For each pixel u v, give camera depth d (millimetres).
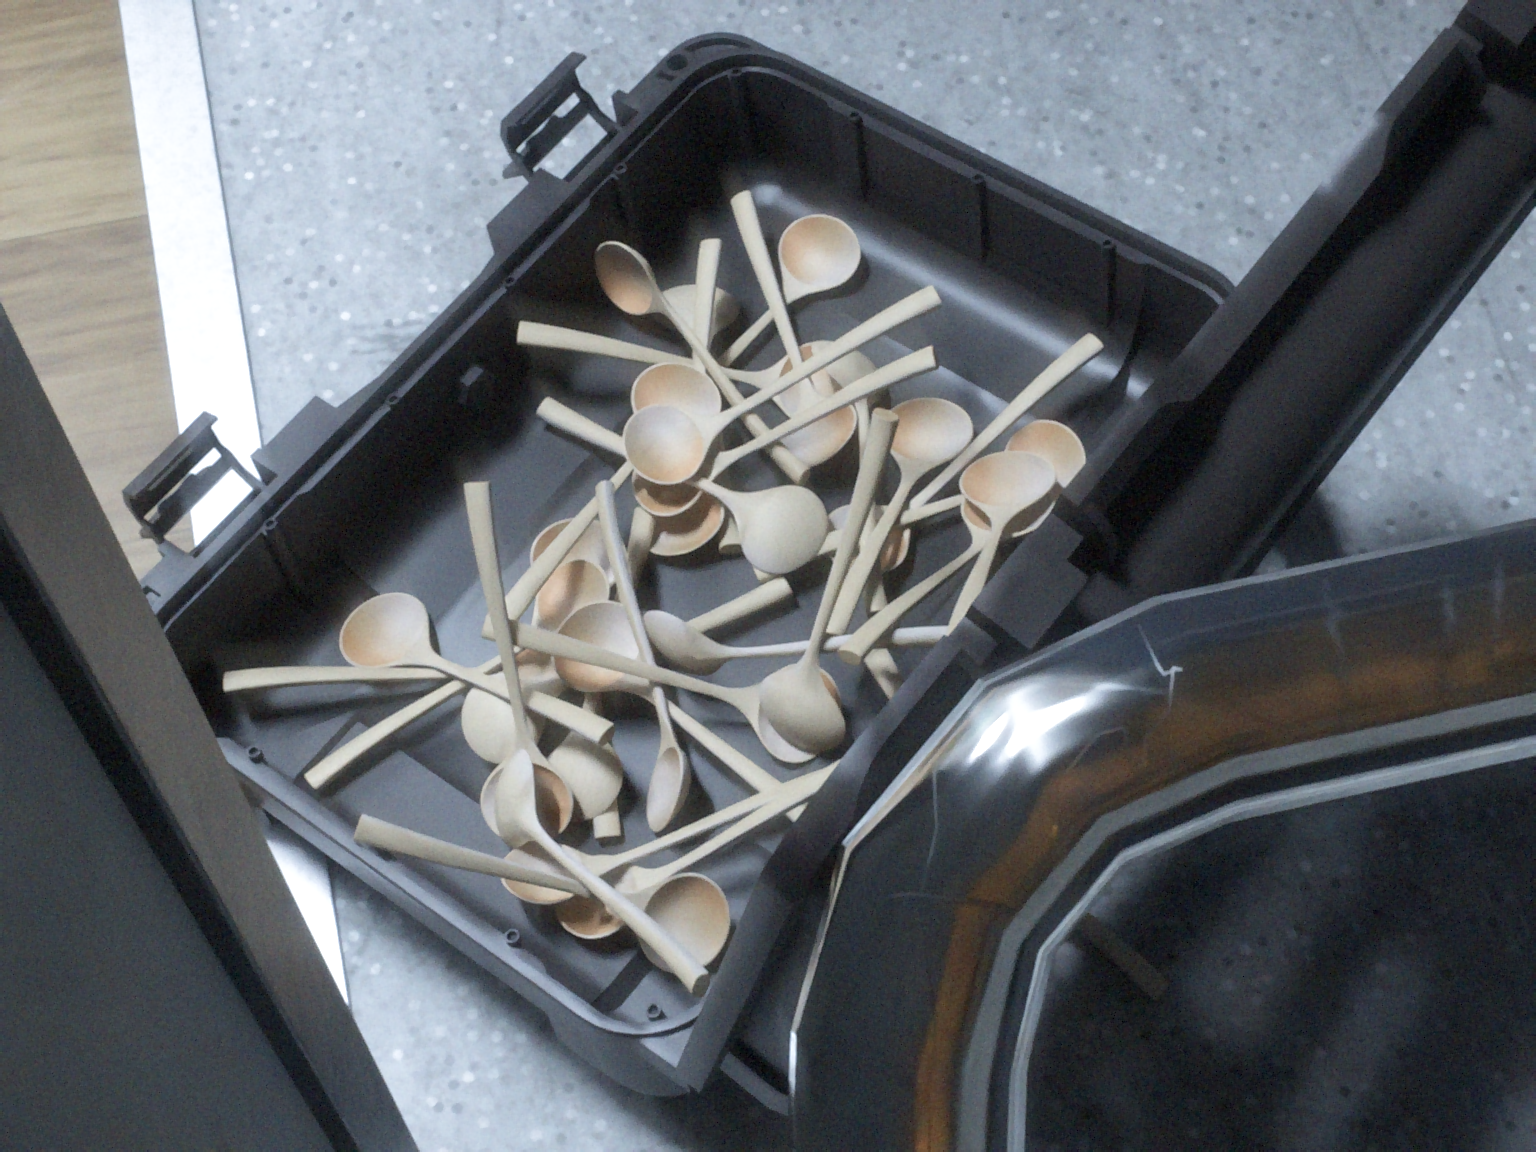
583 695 1178
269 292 1312
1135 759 205
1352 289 768
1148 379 1235
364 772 1161
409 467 1220
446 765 1165
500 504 1233
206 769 480
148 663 435
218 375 1285
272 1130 514
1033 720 206
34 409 375
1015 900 204
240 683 1164
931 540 1203
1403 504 1251
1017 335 1254
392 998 1138
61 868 357
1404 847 1168
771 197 1325
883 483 1224
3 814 327
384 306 1307
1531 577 210
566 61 1251
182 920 454
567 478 1237
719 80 1274
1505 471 1259
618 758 1135
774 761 1149
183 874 449
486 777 1160
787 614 1190
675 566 1211
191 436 1149
